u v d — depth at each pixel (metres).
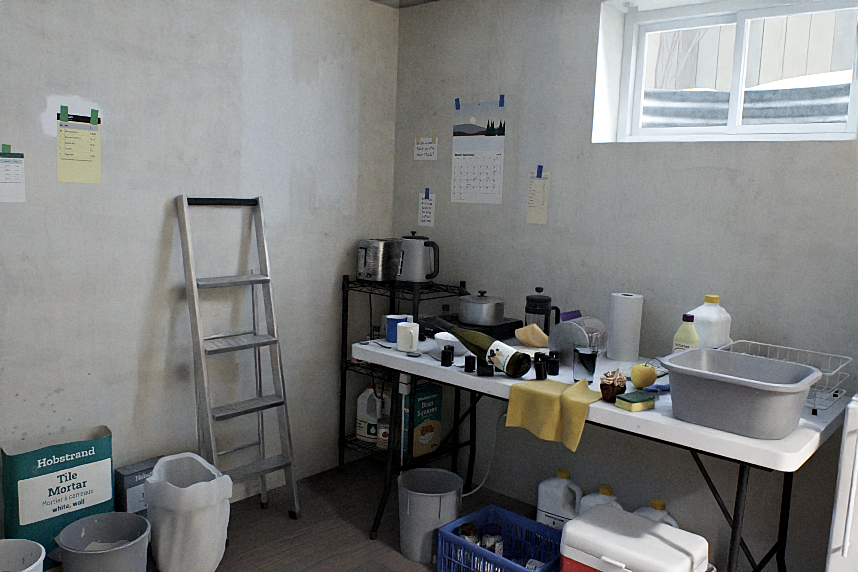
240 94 2.758
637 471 2.722
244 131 2.791
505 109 2.995
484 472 3.210
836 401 2.123
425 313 3.373
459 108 3.152
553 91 2.841
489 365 2.250
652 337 2.644
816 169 2.245
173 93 2.550
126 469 2.514
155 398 2.637
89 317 2.417
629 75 2.838
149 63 2.470
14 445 2.260
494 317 2.742
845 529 1.733
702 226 2.494
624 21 2.832
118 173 2.434
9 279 2.213
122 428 2.552
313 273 3.139
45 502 2.242
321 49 3.027
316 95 3.036
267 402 2.752
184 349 2.704
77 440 2.413
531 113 2.915
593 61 2.718
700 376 1.794
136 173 2.482
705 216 2.485
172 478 2.471
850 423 1.748
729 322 2.303
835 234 2.223
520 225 2.989
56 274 2.319
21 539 2.064
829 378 2.264
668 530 2.124
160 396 2.651
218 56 2.667
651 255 2.624
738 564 2.494
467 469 3.274
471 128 3.118
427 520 2.502
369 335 3.333
